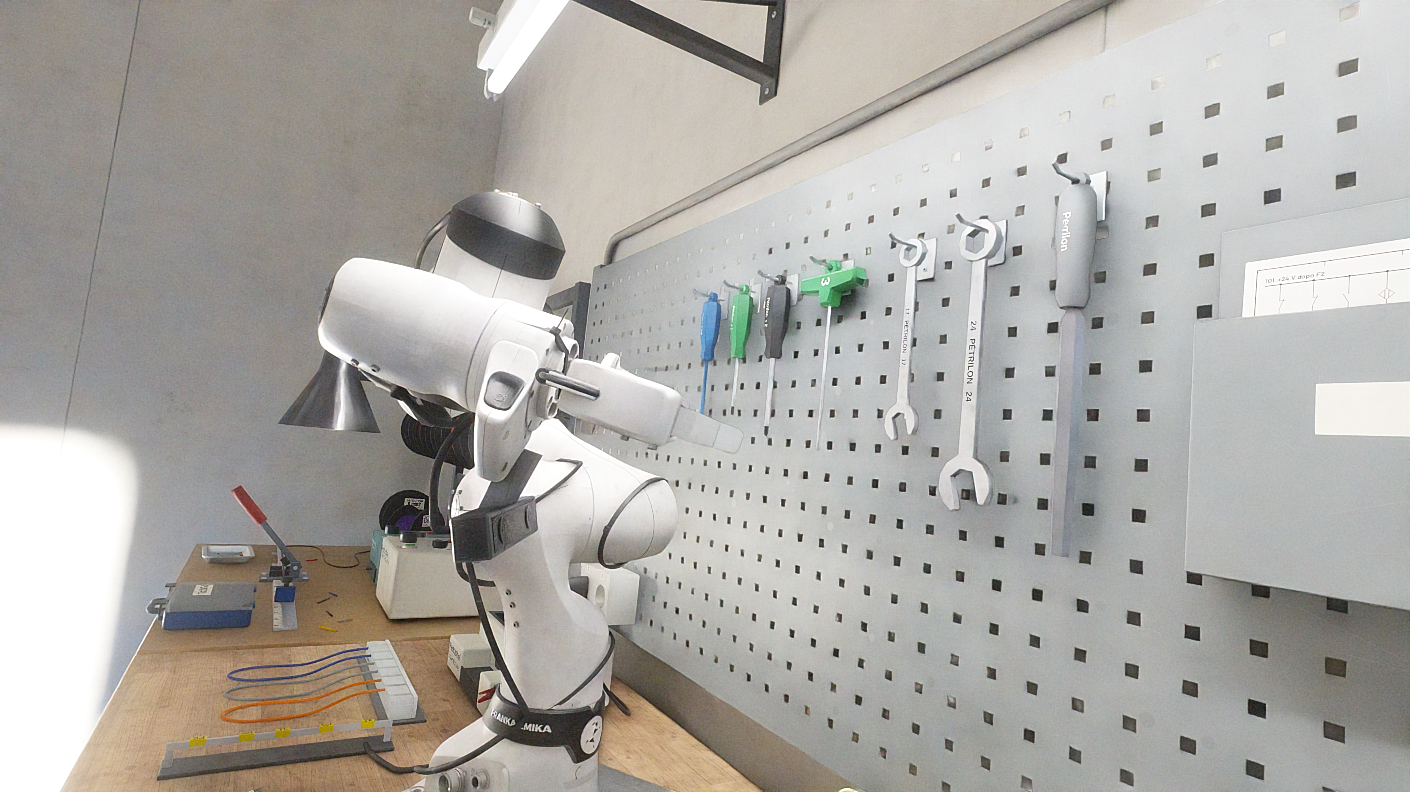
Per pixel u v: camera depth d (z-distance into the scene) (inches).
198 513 88.59
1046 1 28.72
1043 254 24.20
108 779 30.31
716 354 41.47
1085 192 21.96
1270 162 18.84
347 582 70.96
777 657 33.32
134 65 86.14
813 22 42.37
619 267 55.45
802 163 41.48
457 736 29.81
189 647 47.60
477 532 17.76
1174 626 19.36
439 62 105.18
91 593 83.01
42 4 81.79
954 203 27.79
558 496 27.90
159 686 40.65
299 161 95.25
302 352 94.98
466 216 21.98
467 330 18.87
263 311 92.71
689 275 45.53
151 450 86.25
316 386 44.36
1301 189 18.18
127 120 85.68
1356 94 17.47
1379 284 16.37
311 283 95.71
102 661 83.41
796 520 33.43
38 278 81.12
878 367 30.15
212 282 89.85
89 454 83.18
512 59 39.67
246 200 91.96
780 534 38.79
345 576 73.55
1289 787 16.85
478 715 41.10
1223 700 18.19
